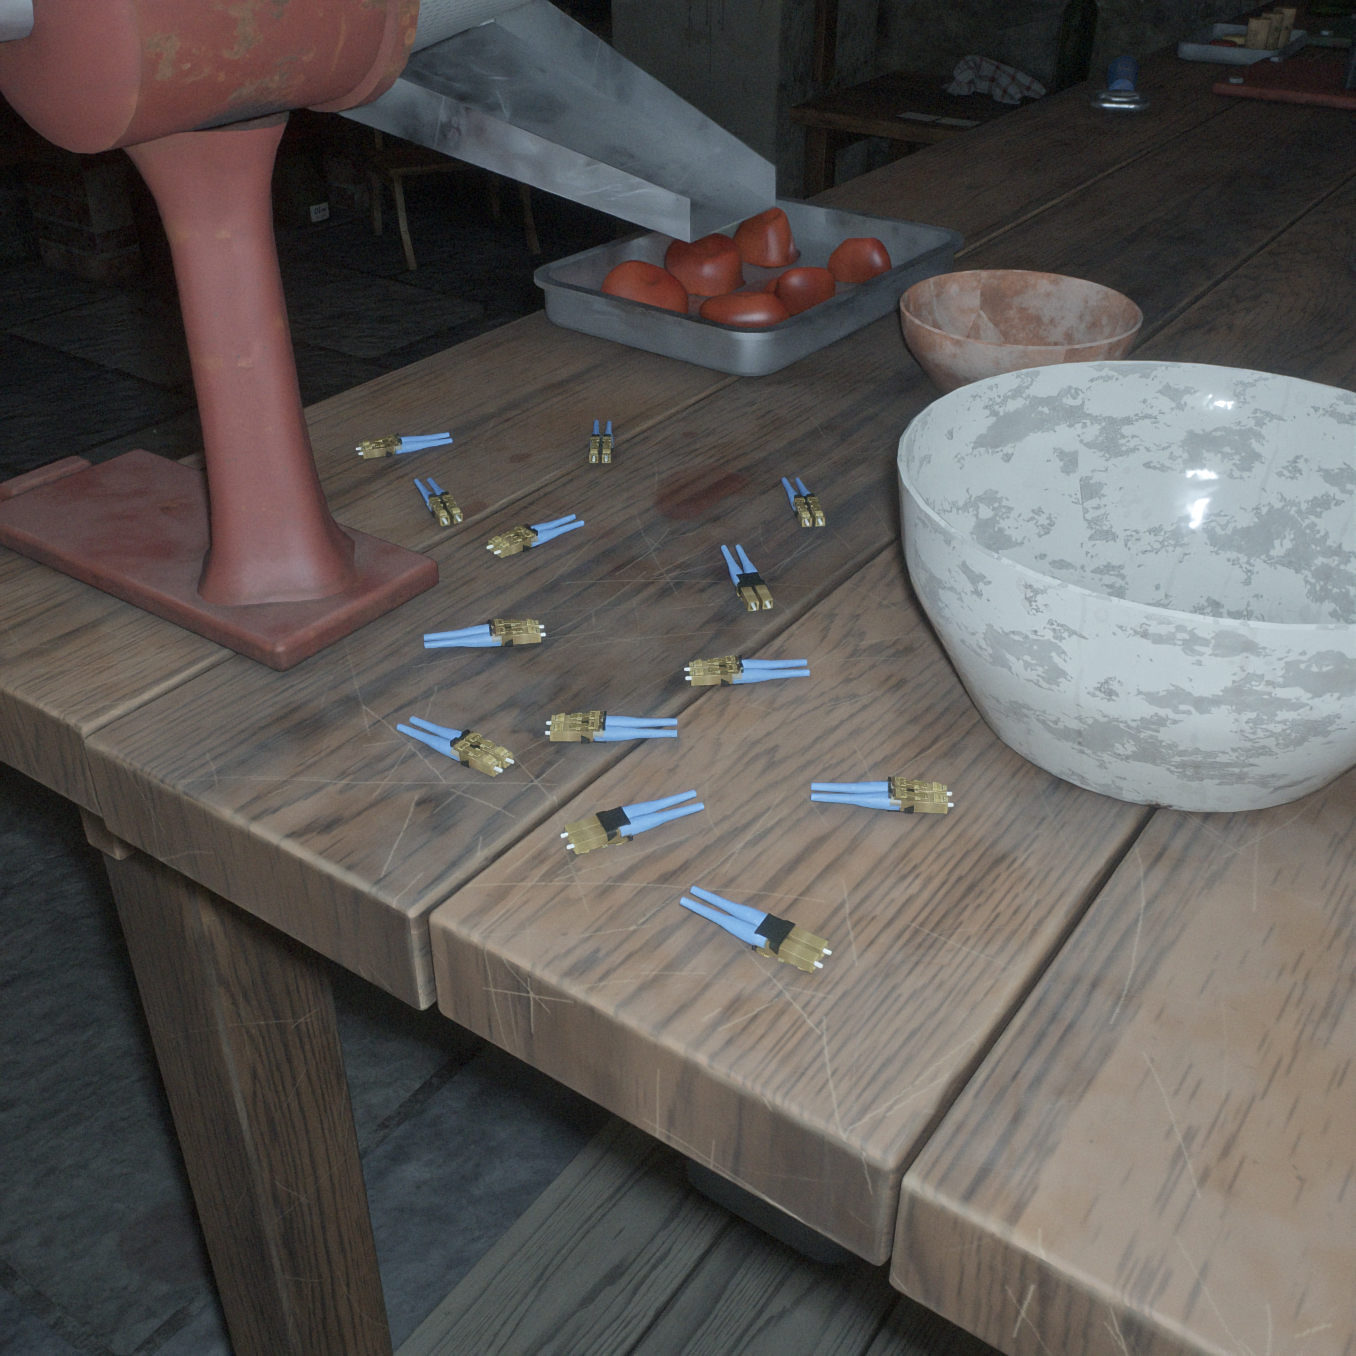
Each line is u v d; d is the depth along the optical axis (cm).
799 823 48.9
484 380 82.3
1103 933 44.4
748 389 81.5
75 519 64.1
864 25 359.2
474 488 70.5
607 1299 112.2
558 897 45.7
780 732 53.4
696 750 52.4
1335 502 56.9
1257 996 42.2
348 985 161.1
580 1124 145.2
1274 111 141.9
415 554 61.6
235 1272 86.0
